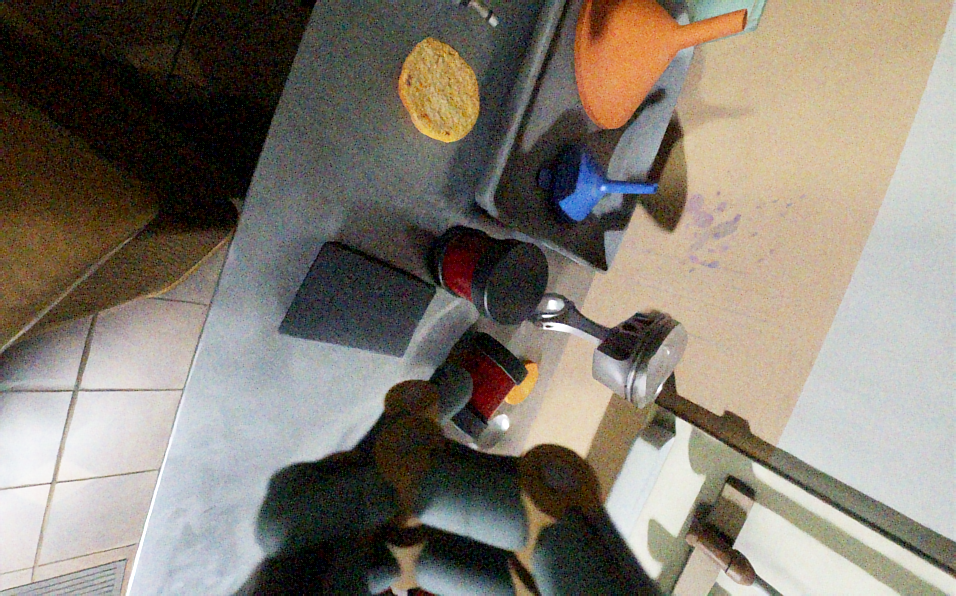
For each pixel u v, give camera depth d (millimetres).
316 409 232
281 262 187
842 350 272
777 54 368
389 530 54
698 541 266
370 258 205
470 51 227
